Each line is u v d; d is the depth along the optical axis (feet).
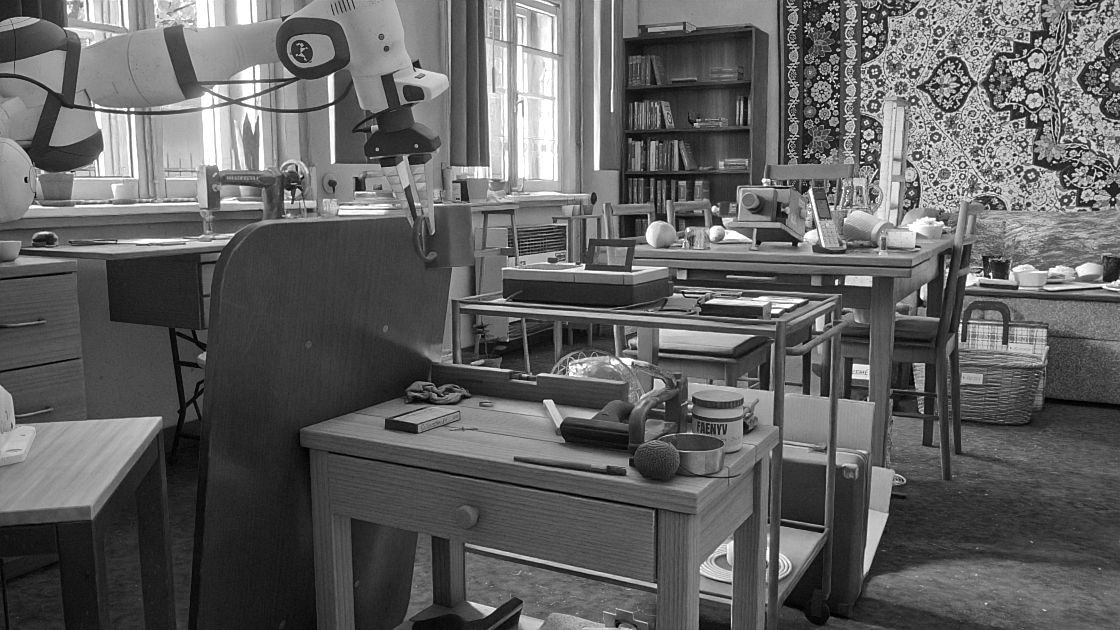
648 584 5.675
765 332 5.101
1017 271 14.854
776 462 5.134
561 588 7.206
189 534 8.346
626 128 21.076
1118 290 12.754
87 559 3.164
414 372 5.772
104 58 4.384
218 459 4.500
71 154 4.370
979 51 18.218
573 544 4.217
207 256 8.828
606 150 18.883
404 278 5.452
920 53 18.760
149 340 10.625
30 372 7.262
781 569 5.836
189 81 4.406
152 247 8.629
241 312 4.403
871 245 8.628
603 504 4.116
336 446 4.842
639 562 4.066
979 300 13.309
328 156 12.978
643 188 21.096
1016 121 18.087
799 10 19.798
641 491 4.020
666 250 8.442
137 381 10.521
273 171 10.637
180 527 8.518
